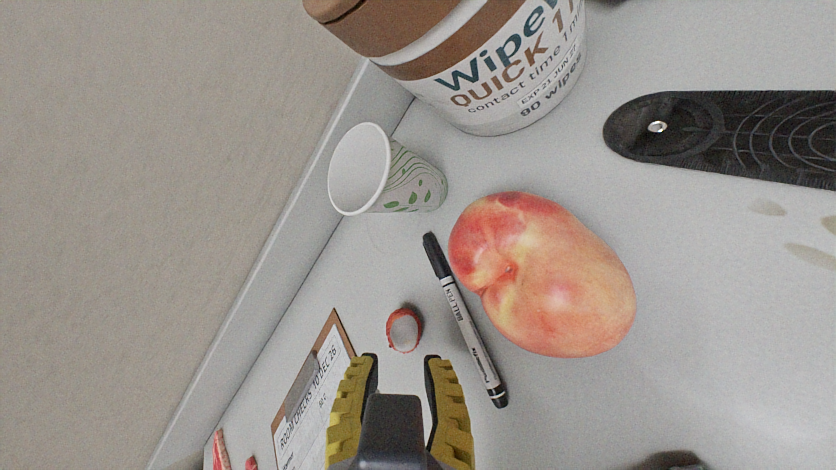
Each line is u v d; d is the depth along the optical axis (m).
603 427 0.139
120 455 0.405
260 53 0.212
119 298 0.264
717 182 0.131
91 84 0.172
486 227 0.133
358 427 0.120
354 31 0.114
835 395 0.099
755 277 0.118
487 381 0.172
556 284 0.107
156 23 0.172
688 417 0.121
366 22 0.105
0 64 0.149
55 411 0.296
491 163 0.218
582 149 0.174
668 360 0.129
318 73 0.247
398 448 0.076
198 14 0.181
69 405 0.302
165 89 0.193
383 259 0.283
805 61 0.122
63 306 0.239
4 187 0.177
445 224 0.236
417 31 0.107
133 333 0.296
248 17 0.196
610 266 0.109
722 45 0.142
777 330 0.111
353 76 0.261
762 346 0.113
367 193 0.232
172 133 0.210
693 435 0.119
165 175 0.224
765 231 0.119
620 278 0.107
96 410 0.329
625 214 0.152
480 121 0.189
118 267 0.246
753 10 0.137
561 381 0.155
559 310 0.105
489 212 0.137
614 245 0.152
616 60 0.174
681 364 0.126
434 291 0.228
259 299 0.356
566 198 0.174
